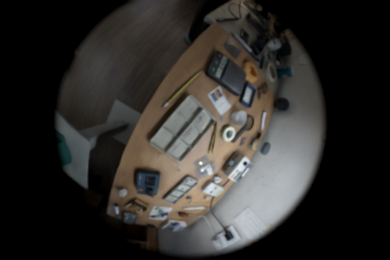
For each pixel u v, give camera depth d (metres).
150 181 0.230
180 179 0.282
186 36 0.824
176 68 0.217
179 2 0.675
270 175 0.265
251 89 0.299
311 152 0.153
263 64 0.311
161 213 0.273
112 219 0.766
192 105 0.244
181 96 0.235
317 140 0.144
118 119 0.803
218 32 0.226
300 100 0.259
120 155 0.875
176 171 0.271
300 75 0.272
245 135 0.332
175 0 0.649
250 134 0.341
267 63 0.340
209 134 0.280
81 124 0.663
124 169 0.221
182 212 0.319
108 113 0.768
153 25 0.703
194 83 0.238
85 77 0.591
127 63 0.735
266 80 0.325
